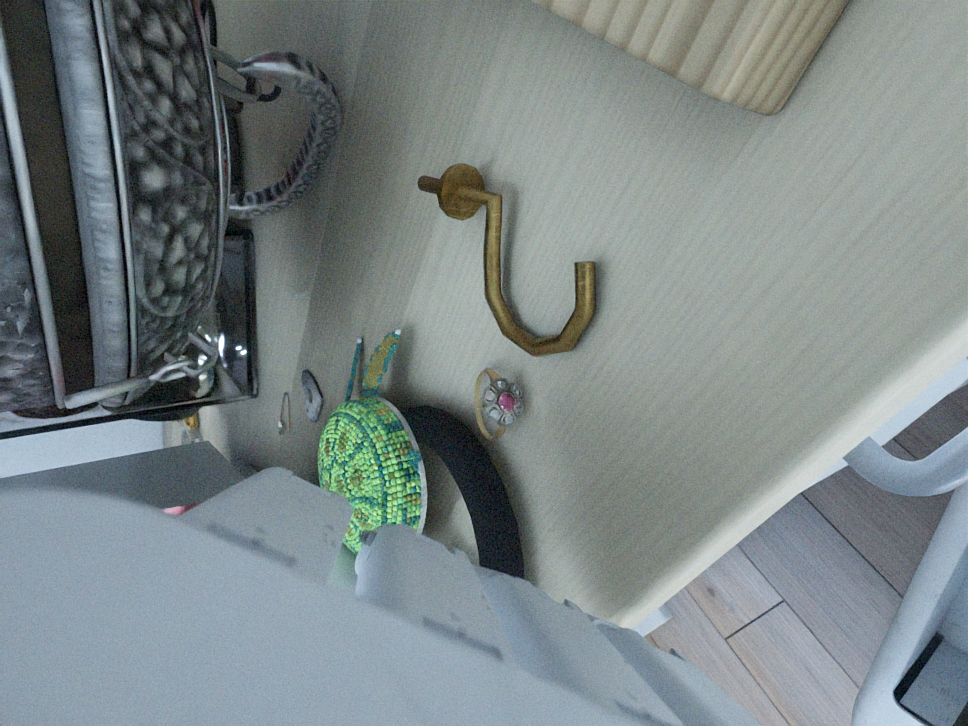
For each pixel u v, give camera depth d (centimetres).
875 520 88.9
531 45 12.6
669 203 10.4
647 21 8.3
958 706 56.5
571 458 13.2
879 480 16.1
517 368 14.4
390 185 18.4
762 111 8.4
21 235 11.5
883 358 8.0
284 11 23.5
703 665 118.0
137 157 12.0
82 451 68.0
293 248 26.2
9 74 10.4
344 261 21.9
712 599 114.3
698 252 10.0
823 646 97.9
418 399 18.7
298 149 24.2
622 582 12.5
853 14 7.7
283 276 27.8
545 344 12.8
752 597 107.2
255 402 34.9
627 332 11.5
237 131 30.4
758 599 106.3
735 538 11.6
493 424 15.5
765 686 107.4
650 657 7.9
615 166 11.2
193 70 13.5
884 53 7.5
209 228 15.2
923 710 55.5
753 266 9.3
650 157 10.5
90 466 36.1
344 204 21.3
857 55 7.8
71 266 12.4
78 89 11.0
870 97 7.7
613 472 12.3
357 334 21.8
